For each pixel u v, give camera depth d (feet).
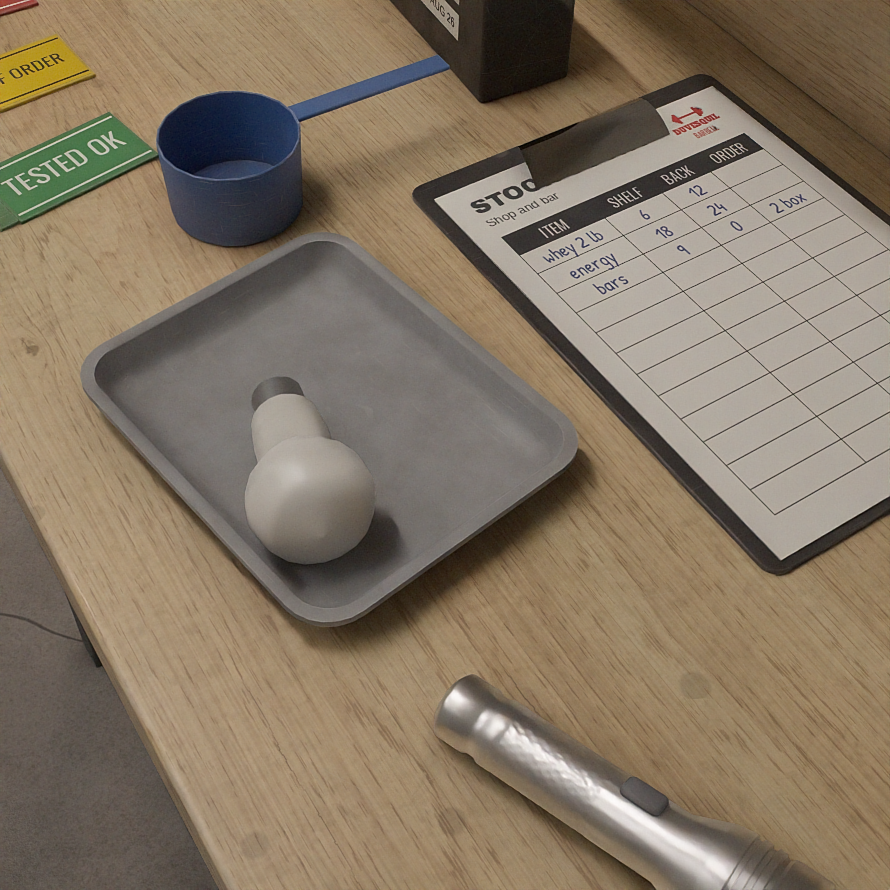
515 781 1.708
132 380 2.197
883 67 2.545
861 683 1.880
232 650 1.895
